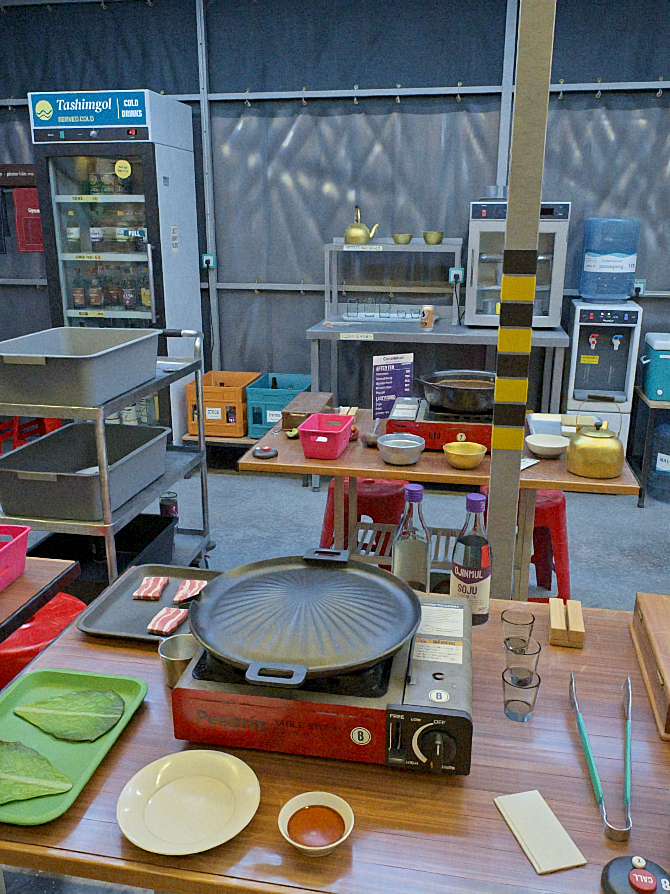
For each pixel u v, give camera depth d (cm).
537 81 134.0
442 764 87.5
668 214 386.0
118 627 120.6
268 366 447.3
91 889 160.4
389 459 200.0
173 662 103.3
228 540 334.6
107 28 409.7
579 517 361.6
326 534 269.4
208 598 105.0
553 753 92.9
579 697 103.8
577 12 367.3
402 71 389.1
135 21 406.1
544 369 404.9
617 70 371.8
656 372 361.0
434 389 211.6
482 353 421.0
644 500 383.8
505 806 84.0
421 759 87.7
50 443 245.0
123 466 222.2
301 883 74.6
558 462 204.1
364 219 414.0
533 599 256.9
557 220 351.1
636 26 365.1
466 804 84.7
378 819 82.6
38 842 79.4
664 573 304.6
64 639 117.6
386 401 246.7
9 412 200.9
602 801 82.8
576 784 87.8
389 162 404.7
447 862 77.1
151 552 244.7
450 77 386.3
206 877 75.3
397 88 386.9
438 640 100.5
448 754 85.9
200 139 416.7
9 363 199.6
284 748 90.8
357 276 423.0
